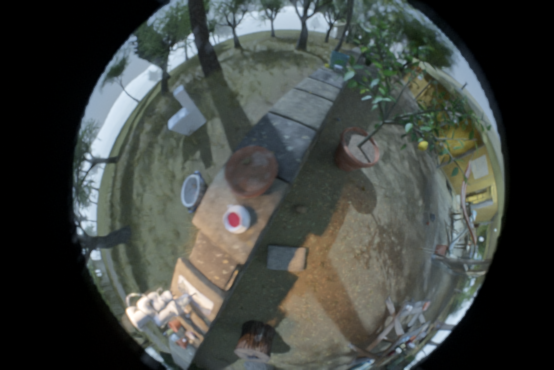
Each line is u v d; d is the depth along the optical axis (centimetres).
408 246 109.2
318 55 277.4
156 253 90.5
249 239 50.4
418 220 119.7
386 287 93.2
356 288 97.2
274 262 102.7
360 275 102.7
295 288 100.1
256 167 59.0
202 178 120.7
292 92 79.7
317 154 143.7
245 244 49.7
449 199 131.1
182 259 46.1
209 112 157.0
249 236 50.8
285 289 99.7
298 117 70.7
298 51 278.2
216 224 51.5
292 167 60.5
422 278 85.2
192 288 38.9
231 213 48.9
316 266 102.3
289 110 72.6
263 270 105.4
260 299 94.6
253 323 78.6
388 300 81.9
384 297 88.0
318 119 70.8
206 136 146.4
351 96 189.3
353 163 100.1
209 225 51.2
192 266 47.9
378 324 69.0
